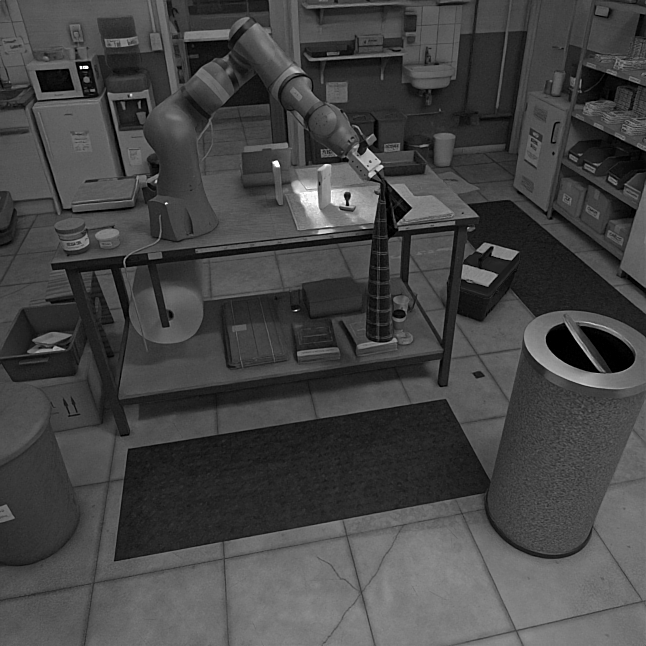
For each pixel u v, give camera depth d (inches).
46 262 153.32
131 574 77.83
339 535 82.16
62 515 79.68
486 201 180.28
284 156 95.28
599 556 78.41
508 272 127.86
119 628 71.76
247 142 236.48
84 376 96.61
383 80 196.85
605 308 128.58
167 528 83.62
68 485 81.20
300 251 155.08
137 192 96.99
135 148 179.67
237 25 74.44
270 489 89.07
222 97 77.88
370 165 76.26
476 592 74.61
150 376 98.79
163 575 77.62
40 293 140.01
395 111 199.62
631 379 61.60
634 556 78.27
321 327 106.53
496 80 204.62
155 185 95.75
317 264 148.84
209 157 221.80
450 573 76.91
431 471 91.24
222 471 92.23
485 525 82.96
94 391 100.16
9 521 73.19
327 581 76.39
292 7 178.36
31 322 105.42
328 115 74.12
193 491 89.08
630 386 60.68
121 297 113.00
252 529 83.17
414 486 88.91
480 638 69.78
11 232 161.23
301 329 106.14
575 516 73.47
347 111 200.40
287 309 115.26
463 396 105.85
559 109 154.42
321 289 113.83
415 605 73.37
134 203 92.97
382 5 183.52
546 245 154.44
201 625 71.87
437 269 145.28
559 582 75.46
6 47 169.31
